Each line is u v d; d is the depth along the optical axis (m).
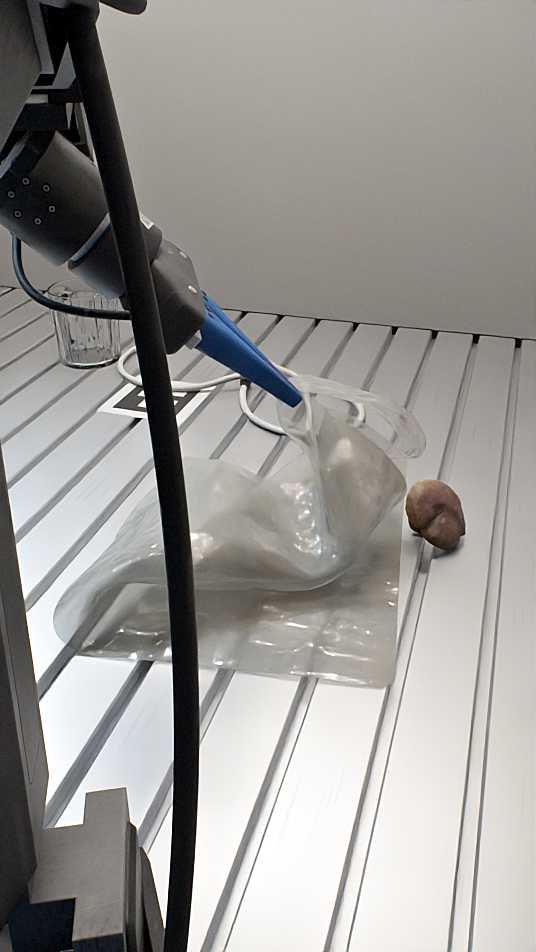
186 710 0.152
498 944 0.369
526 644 0.540
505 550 0.634
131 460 0.761
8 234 1.189
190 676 0.151
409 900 0.387
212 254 1.109
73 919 0.173
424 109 0.944
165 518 0.145
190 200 1.081
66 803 0.447
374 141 0.977
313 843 0.412
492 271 1.009
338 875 0.397
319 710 0.490
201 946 0.368
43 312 1.133
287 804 0.432
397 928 0.375
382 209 1.013
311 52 0.951
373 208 1.015
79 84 0.131
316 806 0.431
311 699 0.498
